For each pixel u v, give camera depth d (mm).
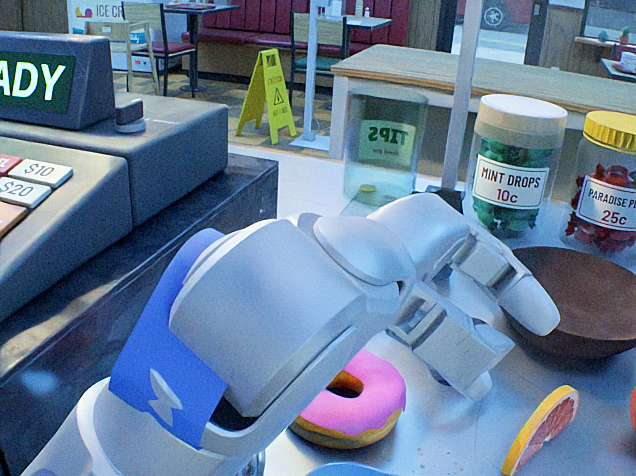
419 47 5467
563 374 528
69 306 385
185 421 182
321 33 4138
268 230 187
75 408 209
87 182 428
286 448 435
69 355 376
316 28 3837
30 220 394
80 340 385
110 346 420
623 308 596
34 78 502
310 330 172
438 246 292
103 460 194
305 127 4125
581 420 473
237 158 659
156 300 192
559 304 634
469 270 339
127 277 425
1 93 515
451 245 308
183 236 491
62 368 371
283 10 5644
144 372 188
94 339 400
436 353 290
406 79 1897
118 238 464
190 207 536
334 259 221
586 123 715
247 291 175
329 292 181
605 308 611
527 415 478
